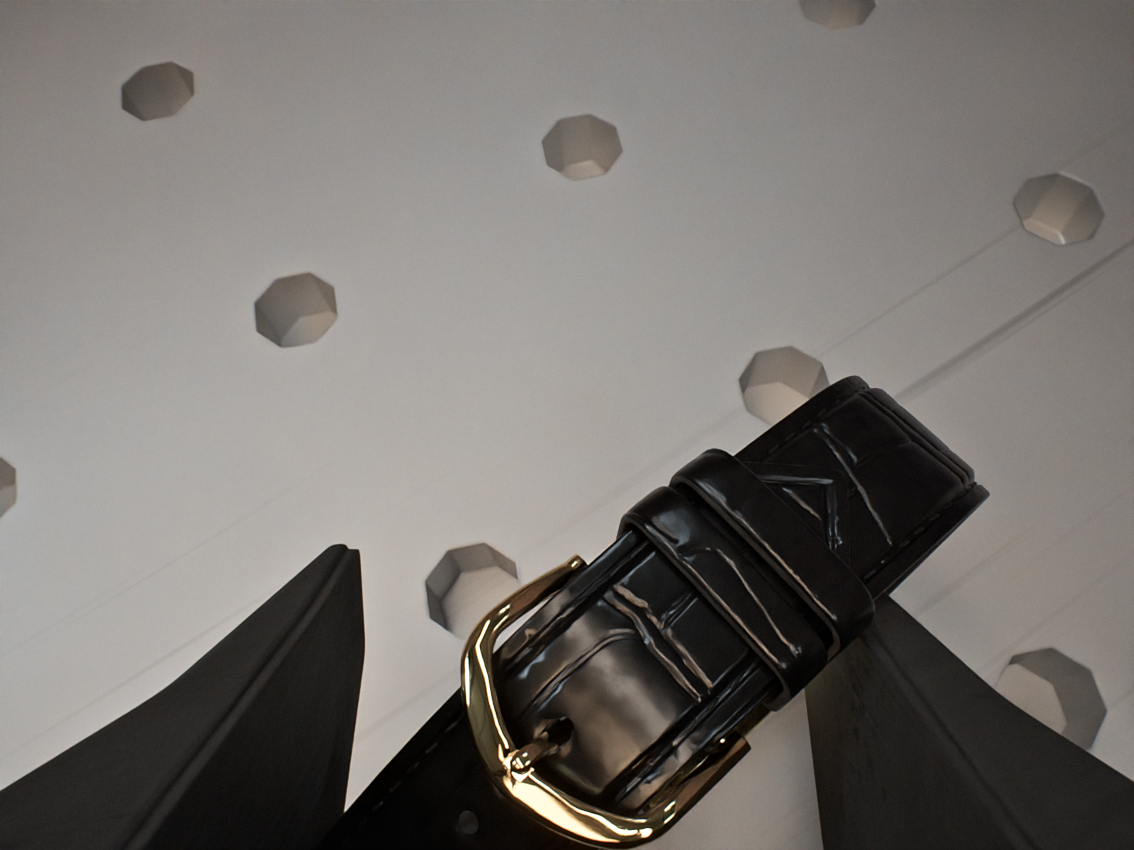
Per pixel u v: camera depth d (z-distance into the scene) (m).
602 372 0.136
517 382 0.136
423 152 0.153
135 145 0.156
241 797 0.064
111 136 0.157
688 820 0.113
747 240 0.143
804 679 0.070
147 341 0.142
